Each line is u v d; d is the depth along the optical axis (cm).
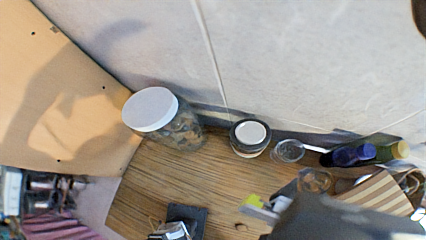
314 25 9.2
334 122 25.3
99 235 102.2
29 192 72.6
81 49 22.7
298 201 6.5
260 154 46.8
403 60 6.8
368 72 11.2
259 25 11.6
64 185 104.6
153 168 50.4
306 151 44.5
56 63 18.7
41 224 63.9
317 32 9.8
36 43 12.0
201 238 37.0
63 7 8.9
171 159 50.8
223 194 43.3
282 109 28.2
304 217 5.3
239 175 45.1
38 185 75.9
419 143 15.6
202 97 34.5
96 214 115.3
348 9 5.7
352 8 5.4
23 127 16.5
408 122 13.7
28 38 9.7
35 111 18.5
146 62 24.8
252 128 32.3
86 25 14.5
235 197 42.4
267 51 15.2
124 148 48.9
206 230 38.8
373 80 11.8
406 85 9.0
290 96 22.9
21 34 7.8
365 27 6.5
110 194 123.5
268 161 45.4
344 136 29.0
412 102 10.3
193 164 48.9
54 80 20.2
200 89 30.7
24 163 17.2
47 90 19.6
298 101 23.5
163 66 25.0
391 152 19.4
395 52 6.7
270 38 13.0
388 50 7.1
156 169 50.1
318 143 39.6
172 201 44.5
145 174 49.9
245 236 36.2
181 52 19.8
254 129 32.2
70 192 117.5
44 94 19.3
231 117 42.0
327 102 20.4
